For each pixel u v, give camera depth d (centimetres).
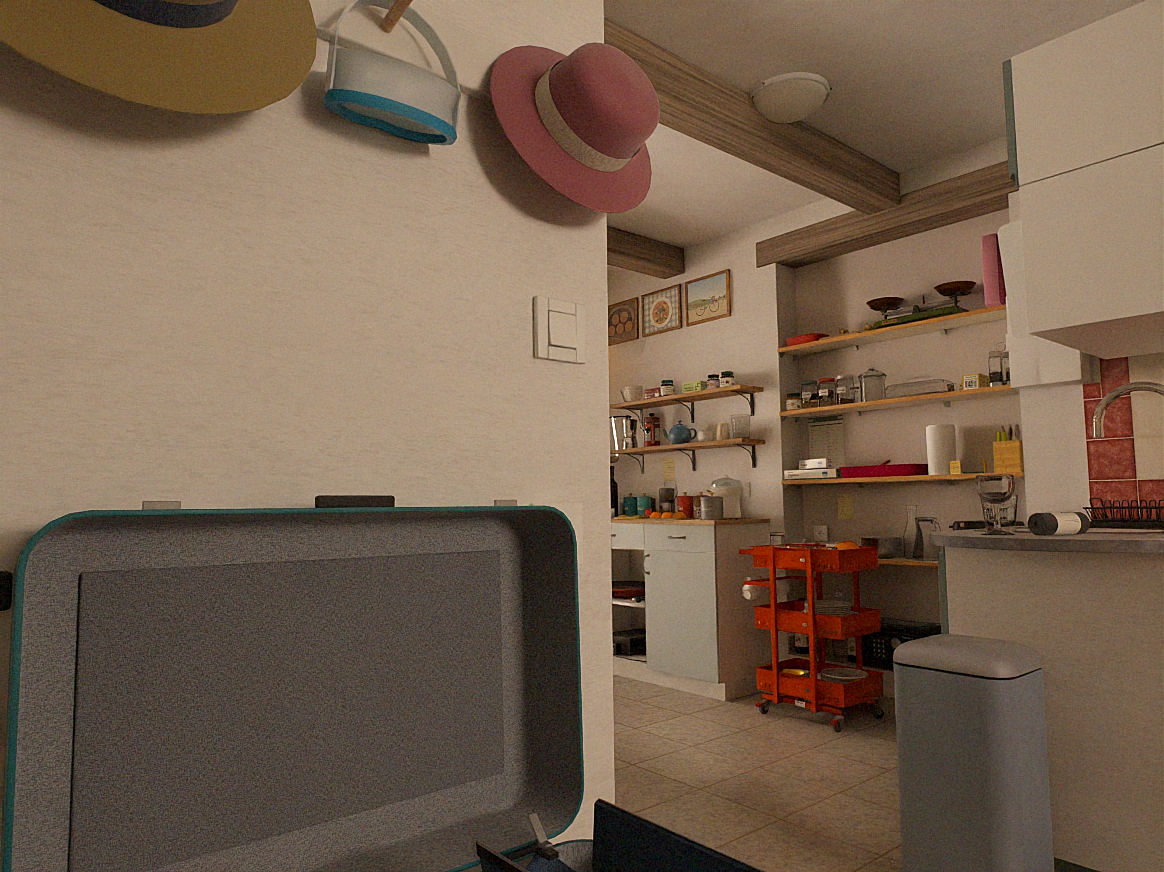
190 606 70.5
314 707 76.7
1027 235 206.2
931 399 353.7
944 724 183.2
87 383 67.8
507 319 97.4
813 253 404.8
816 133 321.8
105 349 68.9
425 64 90.2
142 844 66.2
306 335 80.7
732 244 443.8
